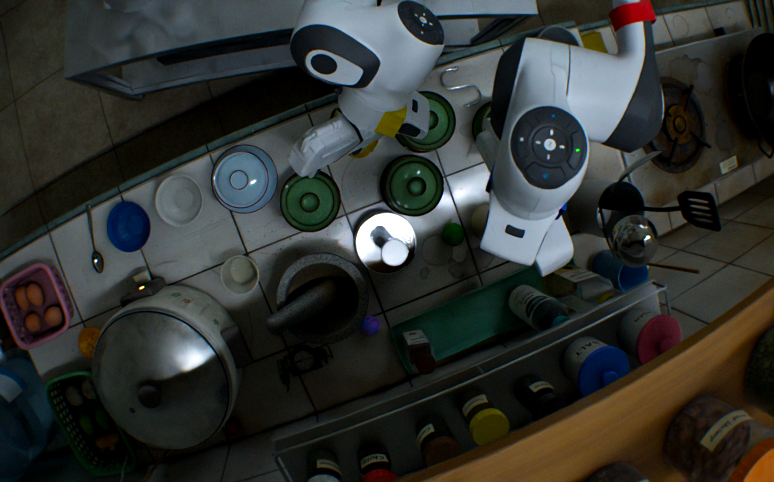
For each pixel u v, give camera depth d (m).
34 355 0.991
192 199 0.990
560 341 0.723
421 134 0.756
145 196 0.985
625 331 0.747
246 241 1.020
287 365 1.046
